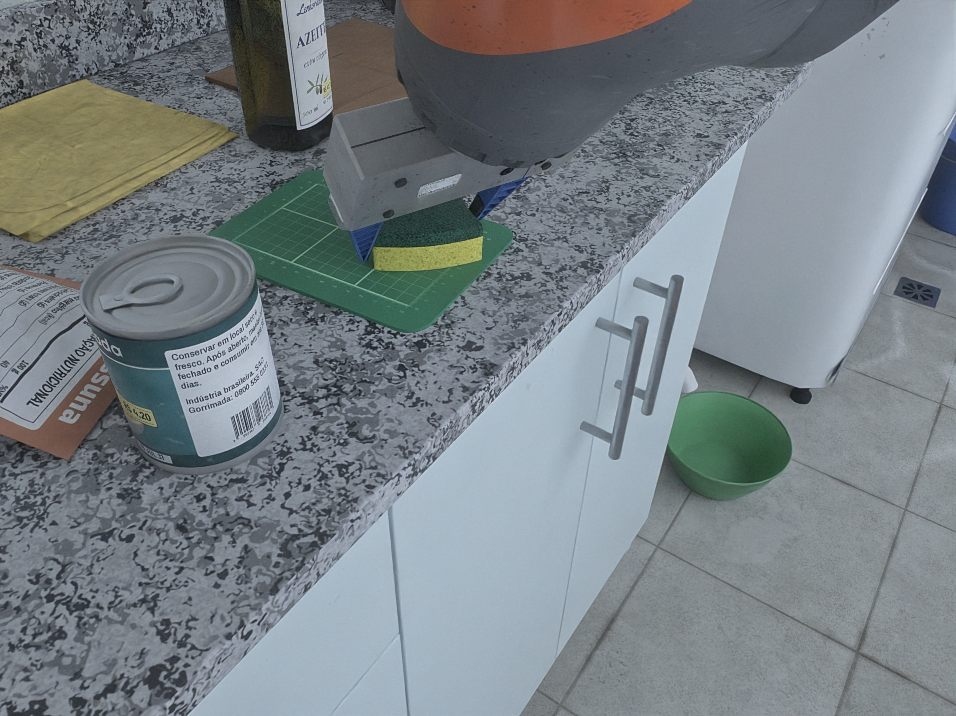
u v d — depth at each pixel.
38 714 0.282
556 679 1.202
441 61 0.274
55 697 0.287
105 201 0.547
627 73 0.242
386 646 0.552
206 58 0.767
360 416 0.398
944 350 1.818
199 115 0.667
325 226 0.531
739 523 1.432
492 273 0.497
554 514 0.796
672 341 0.939
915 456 1.564
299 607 0.424
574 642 1.248
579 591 1.066
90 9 0.702
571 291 0.484
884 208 1.341
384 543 0.482
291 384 0.416
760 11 0.223
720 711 1.168
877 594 1.324
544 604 0.919
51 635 0.305
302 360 0.430
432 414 0.400
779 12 0.227
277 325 0.453
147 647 0.302
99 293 0.334
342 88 0.705
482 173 0.399
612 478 0.959
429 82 0.292
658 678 1.206
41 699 0.286
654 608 1.297
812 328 1.530
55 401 0.389
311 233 0.524
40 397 0.388
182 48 0.786
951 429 1.623
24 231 0.516
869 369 1.762
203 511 0.352
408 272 0.491
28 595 0.318
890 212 1.347
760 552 1.384
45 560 0.331
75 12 0.692
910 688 1.200
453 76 0.277
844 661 1.232
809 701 1.182
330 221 0.536
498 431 0.571
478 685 0.810
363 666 0.532
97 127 0.636
